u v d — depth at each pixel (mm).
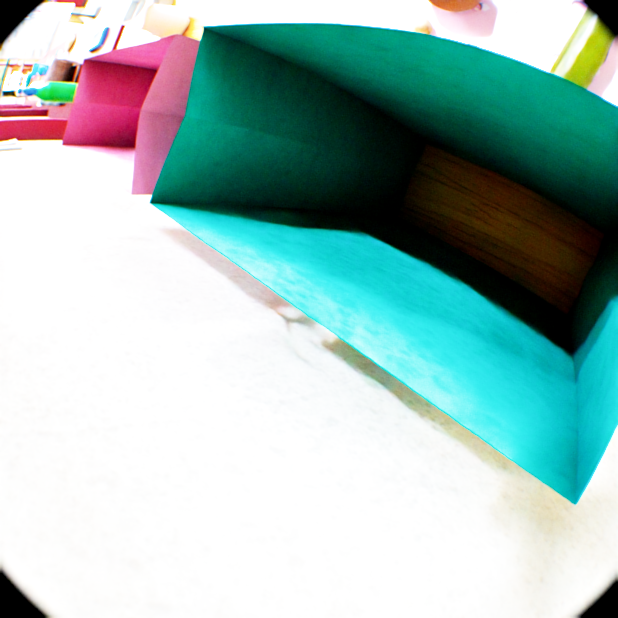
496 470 181
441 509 146
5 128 578
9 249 214
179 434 144
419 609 95
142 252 289
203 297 256
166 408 154
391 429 192
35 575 61
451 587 106
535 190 244
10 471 88
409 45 76
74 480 101
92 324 184
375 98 180
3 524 69
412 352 100
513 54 224
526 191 252
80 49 888
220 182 163
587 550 125
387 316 116
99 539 86
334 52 108
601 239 218
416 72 99
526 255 262
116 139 277
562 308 248
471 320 141
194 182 152
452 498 154
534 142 112
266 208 196
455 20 245
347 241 186
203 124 130
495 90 80
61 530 81
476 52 61
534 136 104
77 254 247
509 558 122
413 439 189
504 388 98
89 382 147
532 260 259
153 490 114
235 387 184
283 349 231
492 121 117
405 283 153
